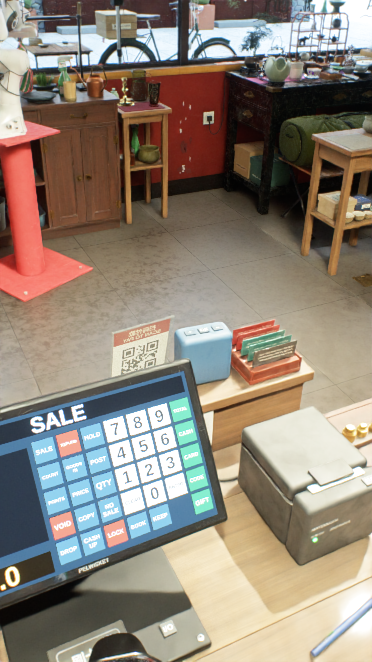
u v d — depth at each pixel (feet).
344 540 2.932
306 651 2.554
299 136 12.375
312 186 11.602
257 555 2.945
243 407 3.439
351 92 13.572
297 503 2.739
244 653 2.542
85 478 2.437
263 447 2.987
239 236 13.169
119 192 12.904
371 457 3.700
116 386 2.510
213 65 13.905
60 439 2.406
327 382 8.910
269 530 3.071
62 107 11.467
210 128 14.675
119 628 2.567
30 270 11.326
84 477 2.436
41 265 11.424
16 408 2.360
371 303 10.862
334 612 2.704
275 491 2.909
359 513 2.860
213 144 14.930
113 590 2.727
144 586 2.747
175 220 13.836
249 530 3.068
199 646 2.521
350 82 13.333
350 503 2.775
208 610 2.701
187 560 2.914
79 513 2.414
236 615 2.684
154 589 2.735
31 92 11.645
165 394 2.584
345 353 9.540
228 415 3.417
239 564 2.901
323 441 3.030
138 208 14.396
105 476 2.462
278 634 2.614
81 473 2.427
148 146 13.436
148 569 2.820
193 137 14.598
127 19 20.295
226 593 2.772
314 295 11.065
